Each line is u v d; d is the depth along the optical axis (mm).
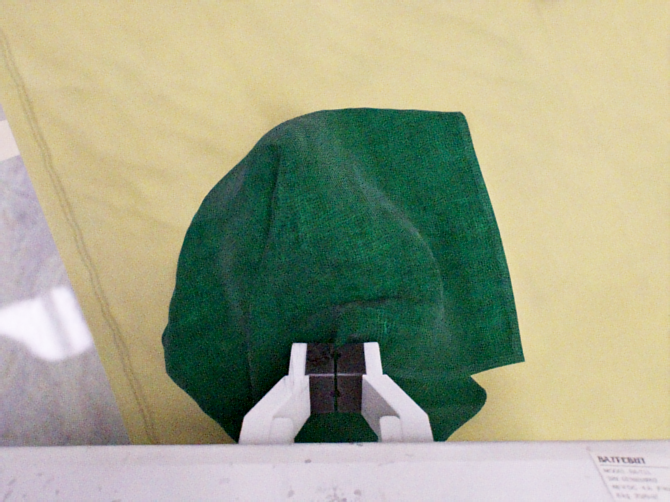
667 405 197
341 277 169
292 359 142
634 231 198
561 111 199
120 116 201
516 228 199
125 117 201
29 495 93
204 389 186
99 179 201
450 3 200
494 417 198
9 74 203
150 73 201
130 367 200
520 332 198
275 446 104
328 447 104
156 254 201
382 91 200
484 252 198
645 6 199
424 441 113
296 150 153
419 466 98
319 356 143
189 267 193
